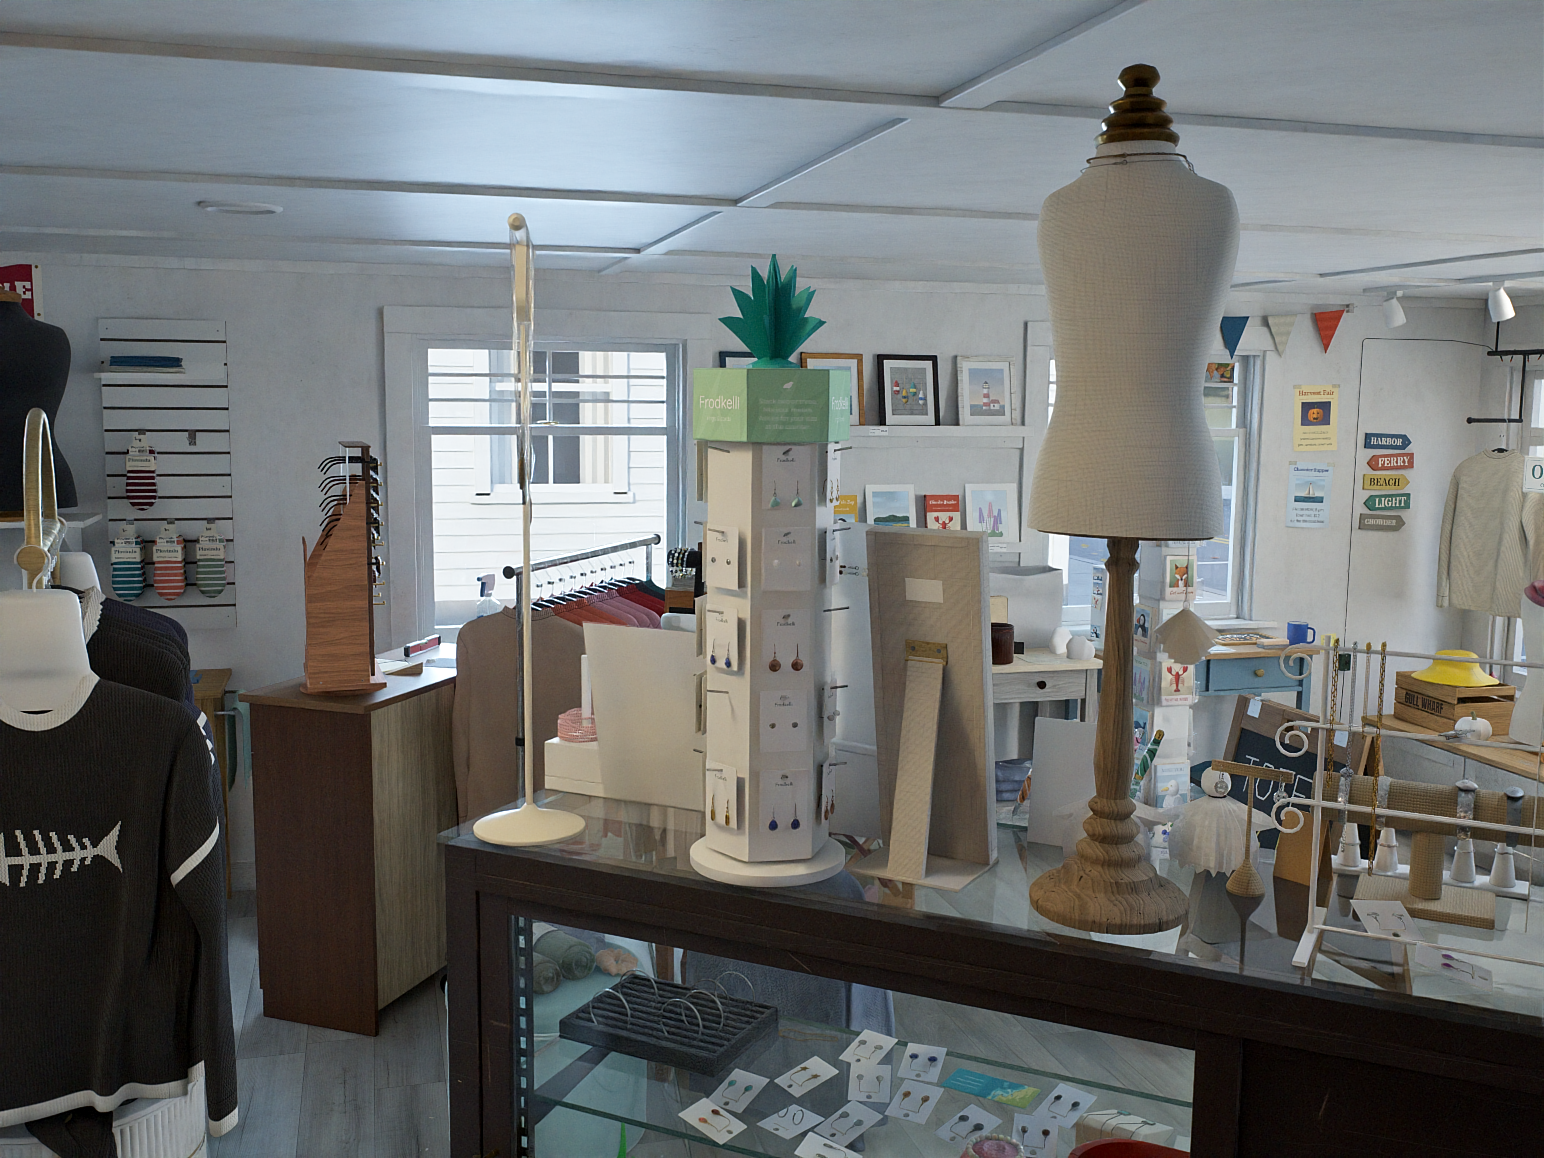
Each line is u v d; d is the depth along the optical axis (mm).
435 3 1638
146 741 2373
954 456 5746
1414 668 6464
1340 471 6234
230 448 5018
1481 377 6359
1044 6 1624
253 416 5026
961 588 1508
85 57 1851
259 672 5136
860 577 1663
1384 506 6301
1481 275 5090
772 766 1523
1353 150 2548
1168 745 4681
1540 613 5533
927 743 1537
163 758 2374
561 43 1821
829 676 1581
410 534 5200
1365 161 2665
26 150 2698
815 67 1941
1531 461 5445
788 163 2758
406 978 4176
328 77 1956
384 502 5179
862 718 1685
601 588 4581
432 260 4928
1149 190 1327
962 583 1506
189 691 2907
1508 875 1517
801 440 1471
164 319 4911
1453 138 2365
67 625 2307
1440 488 6383
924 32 1747
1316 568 6262
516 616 4081
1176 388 1340
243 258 4927
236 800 5169
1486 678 5910
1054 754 1666
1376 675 6414
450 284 5148
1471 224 3608
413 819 4168
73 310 4833
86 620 2421
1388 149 2534
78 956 2404
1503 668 6340
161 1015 2420
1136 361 1341
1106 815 1435
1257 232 3682
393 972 4111
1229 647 5830
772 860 1536
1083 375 1371
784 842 1536
